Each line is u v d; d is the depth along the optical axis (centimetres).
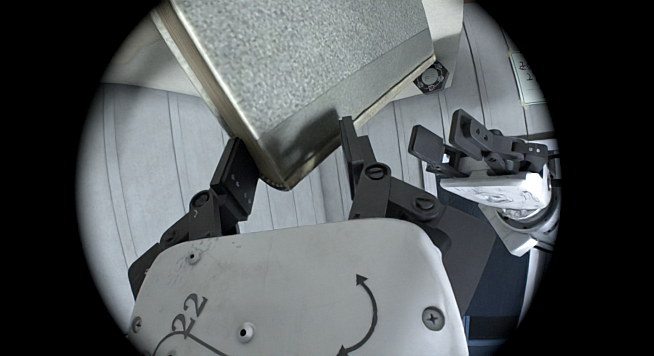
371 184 8.2
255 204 70.3
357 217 7.5
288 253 6.1
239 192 11.1
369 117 14.5
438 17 33.0
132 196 40.0
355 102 13.3
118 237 36.8
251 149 12.5
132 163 40.5
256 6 8.5
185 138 51.5
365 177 8.5
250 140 11.5
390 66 14.9
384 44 14.1
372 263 5.4
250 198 12.4
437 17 33.0
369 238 6.0
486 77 70.0
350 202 104.2
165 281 6.1
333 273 5.4
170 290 5.8
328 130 12.4
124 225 37.8
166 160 47.0
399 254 5.5
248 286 5.5
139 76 36.6
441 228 7.3
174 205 47.8
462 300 5.7
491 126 71.6
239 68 8.7
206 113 57.2
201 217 8.8
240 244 6.7
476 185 20.2
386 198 7.7
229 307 5.1
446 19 33.5
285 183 11.2
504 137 16.3
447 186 23.7
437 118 80.9
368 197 7.9
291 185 11.5
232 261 6.2
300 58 10.4
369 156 10.1
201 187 54.4
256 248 6.4
